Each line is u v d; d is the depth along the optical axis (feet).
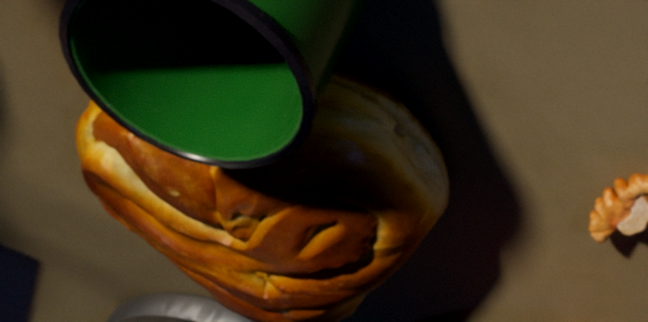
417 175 2.163
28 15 2.337
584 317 2.411
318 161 2.116
